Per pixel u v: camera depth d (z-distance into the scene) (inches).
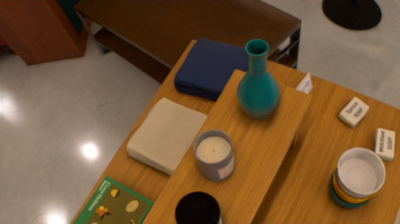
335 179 27.57
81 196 74.97
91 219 36.31
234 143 28.07
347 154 26.87
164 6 64.62
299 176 32.39
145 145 36.88
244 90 25.23
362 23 65.83
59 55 92.76
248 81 24.36
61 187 77.69
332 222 29.66
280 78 37.05
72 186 76.75
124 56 77.84
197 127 35.58
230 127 28.73
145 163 38.79
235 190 26.59
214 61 38.03
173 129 36.46
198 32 58.93
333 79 64.78
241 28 56.12
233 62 37.13
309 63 68.08
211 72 37.56
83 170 77.34
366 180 26.73
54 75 93.12
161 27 62.45
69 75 90.94
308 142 33.27
